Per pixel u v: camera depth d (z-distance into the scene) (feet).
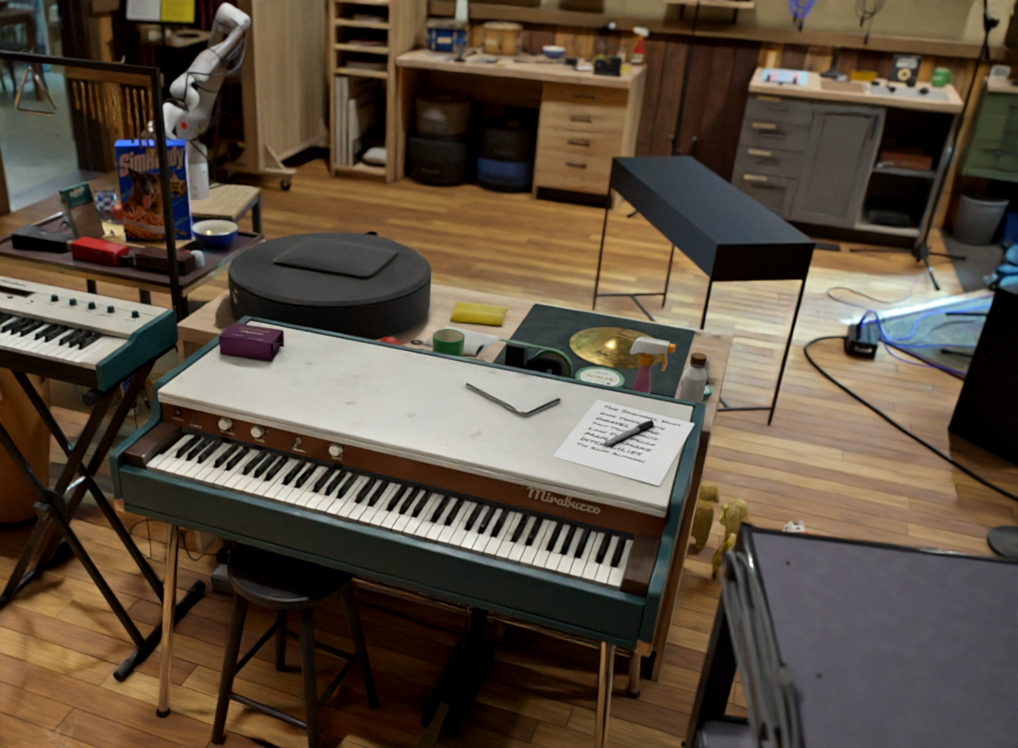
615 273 17.280
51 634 8.864
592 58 21.031
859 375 13.986
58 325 7.679
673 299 16.296
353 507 6.438
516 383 7.311
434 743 7.604
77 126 21.456
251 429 6.952
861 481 11.514
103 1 20.433
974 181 19.441
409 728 8.016
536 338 8.661
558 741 7.940
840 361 14.378
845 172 18.441
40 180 21.232
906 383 13.805
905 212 19.301
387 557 6.260
